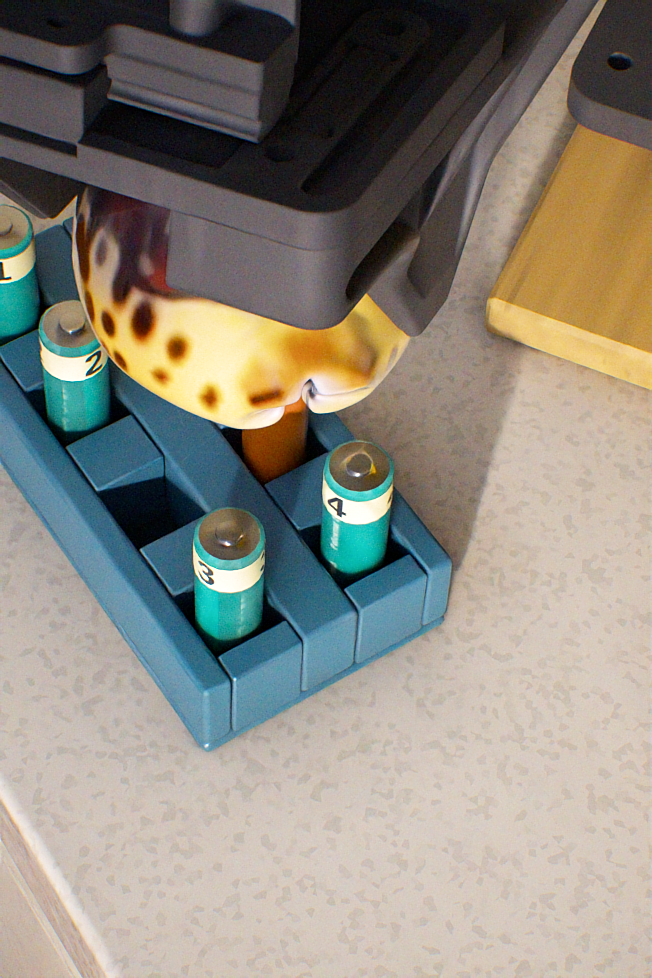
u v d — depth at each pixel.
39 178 0.415
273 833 0.548
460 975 0.531
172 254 0.296
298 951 0.533
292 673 0.551
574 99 0.640
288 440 0.562
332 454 0.537
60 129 0.293
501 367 0.617
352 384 0.393
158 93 0.292
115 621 0.573
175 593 0.550
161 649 0.549
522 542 0.590
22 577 0.582
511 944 0.535
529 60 0.376
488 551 0.588
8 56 0.288
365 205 0.288
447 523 0.592
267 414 0.403
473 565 0.586
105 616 0.577
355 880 0.542
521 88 0.380
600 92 0.636
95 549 0.559
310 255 0.287
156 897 0.539
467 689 0.568
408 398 0.612
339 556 0.552
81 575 0.580
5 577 0.582
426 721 0.564
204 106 0.290
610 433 0.607
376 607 0.551
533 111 0.663
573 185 0.633
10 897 0.765
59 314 0.556
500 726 0.563
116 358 0.407
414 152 0.298
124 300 0.399
